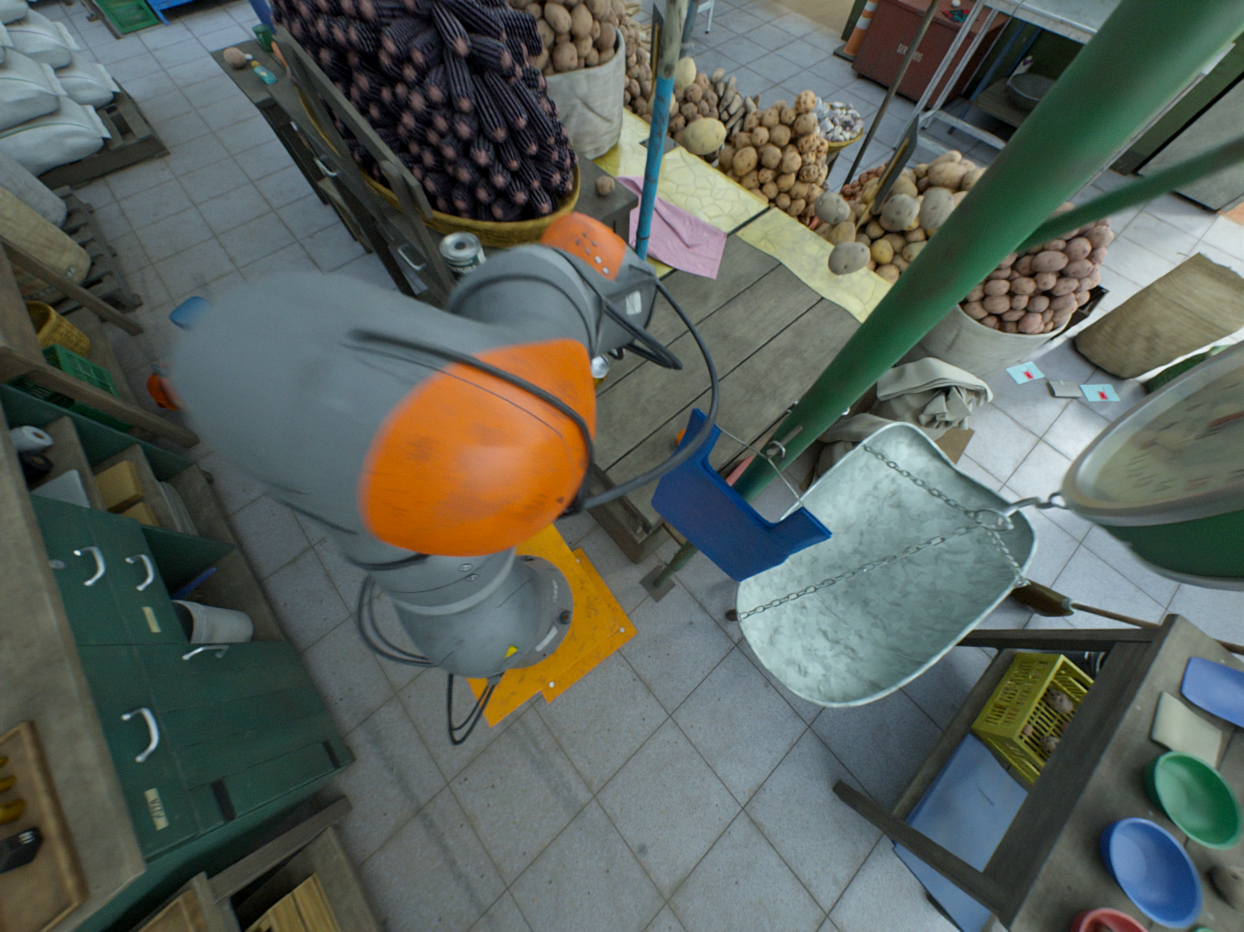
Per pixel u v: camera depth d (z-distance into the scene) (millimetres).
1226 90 2848
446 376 186
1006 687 1444
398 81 838
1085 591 1852
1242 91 2548
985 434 2171
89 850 796
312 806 1505
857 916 1405
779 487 2034
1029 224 196
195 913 927
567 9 1222
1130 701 980
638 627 1766
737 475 1346
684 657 1722
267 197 2849
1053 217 206
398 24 733
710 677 1693
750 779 1556
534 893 1417
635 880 1435
